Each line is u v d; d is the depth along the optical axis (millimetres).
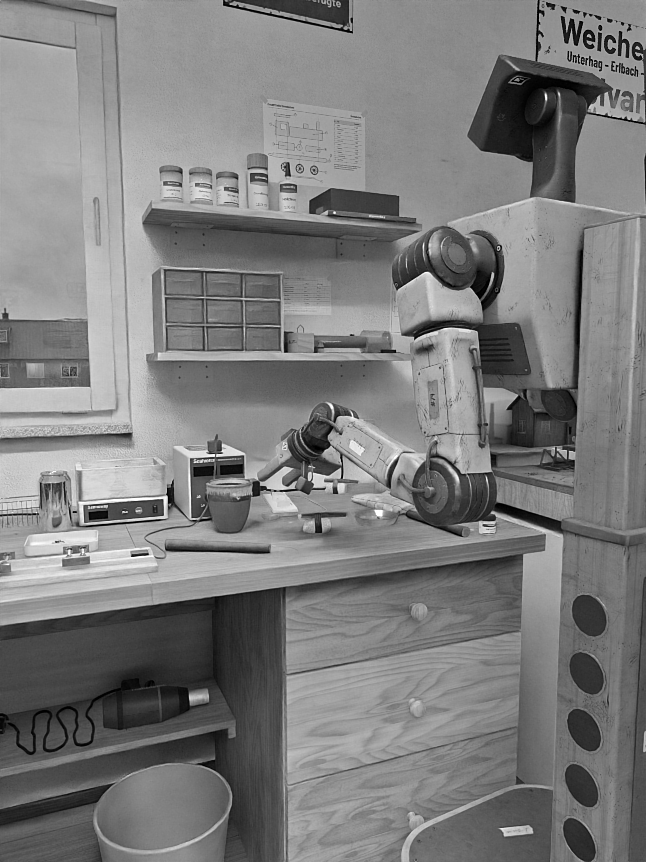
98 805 1357
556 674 1680
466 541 1309
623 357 897
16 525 1452
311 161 1795
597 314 928
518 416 2077
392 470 1019
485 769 1426
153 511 1467
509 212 955
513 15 1988
